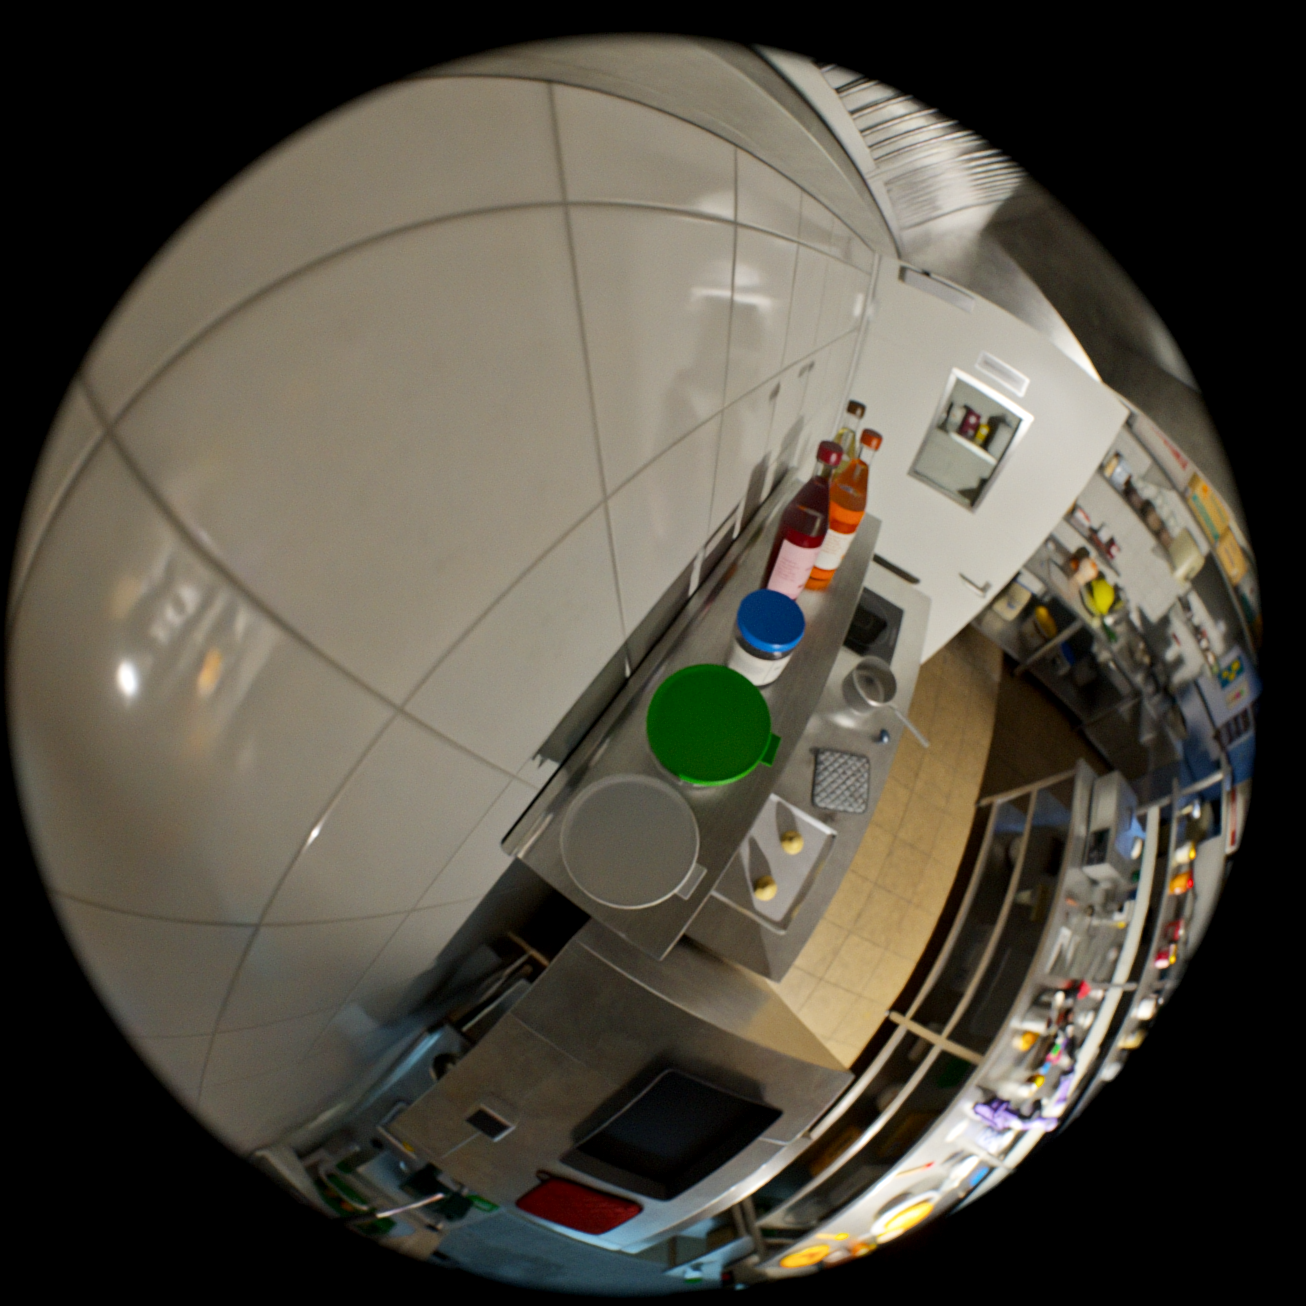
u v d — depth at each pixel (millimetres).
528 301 110
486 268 84
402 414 105
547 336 132
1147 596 847
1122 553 952
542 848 435
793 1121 242
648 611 449
